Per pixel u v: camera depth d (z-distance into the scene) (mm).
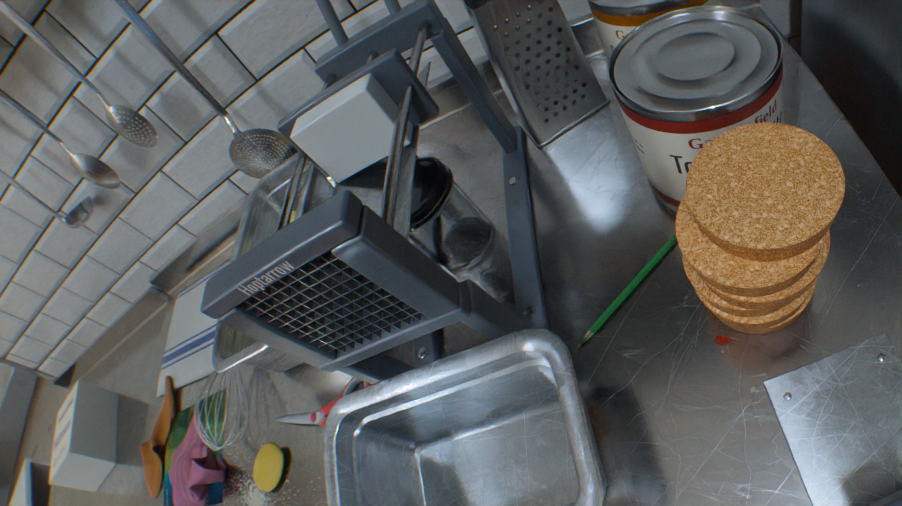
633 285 443
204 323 484
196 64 331
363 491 300
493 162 550
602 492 272
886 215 461
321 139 279
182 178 428
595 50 627
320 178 497
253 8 337
